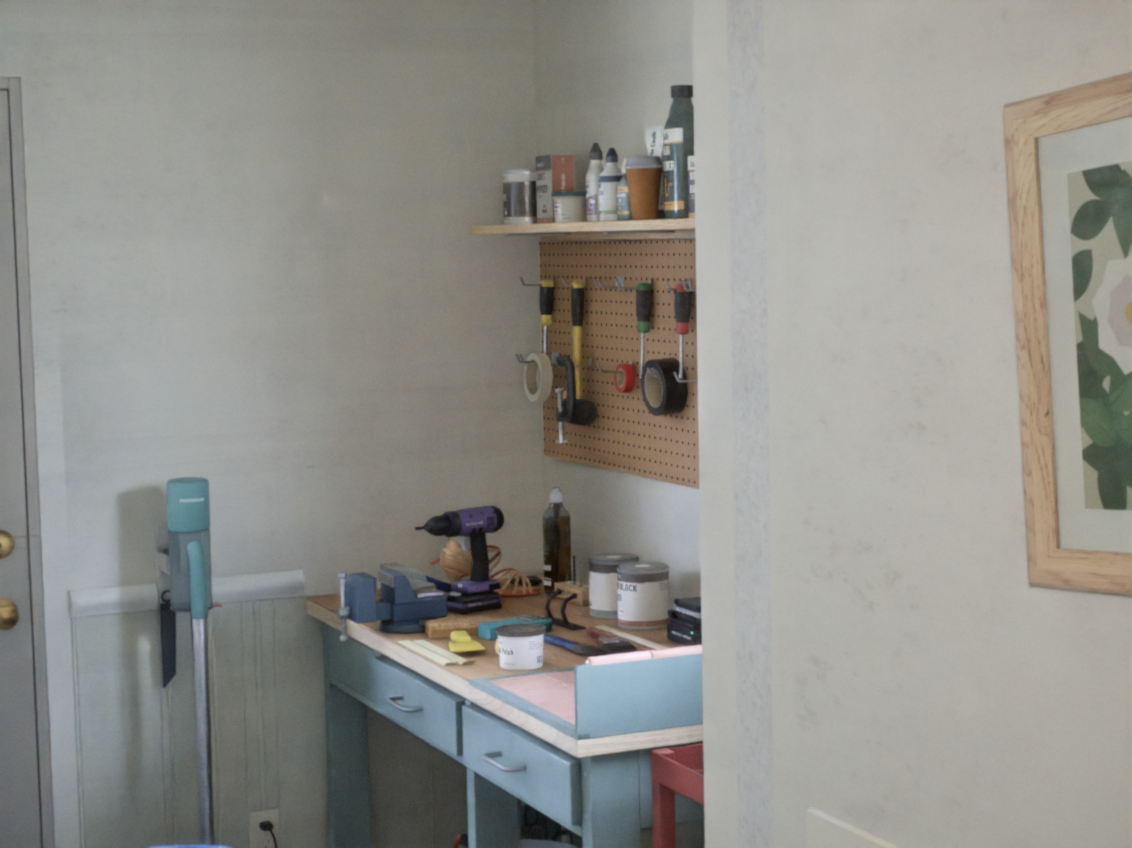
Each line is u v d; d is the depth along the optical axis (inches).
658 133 162.54
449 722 155.85
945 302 55.72
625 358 176.34
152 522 181.43
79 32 175.77
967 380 54.99
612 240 179.49
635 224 157.21
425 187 189.34
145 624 181.69
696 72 67.89
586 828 135.57
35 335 176.16
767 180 64.06
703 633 69.68
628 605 168.03
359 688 177.89
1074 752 51.72
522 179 184.87
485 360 192.99
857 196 59.41
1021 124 50.49
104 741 180.99
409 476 190.80
